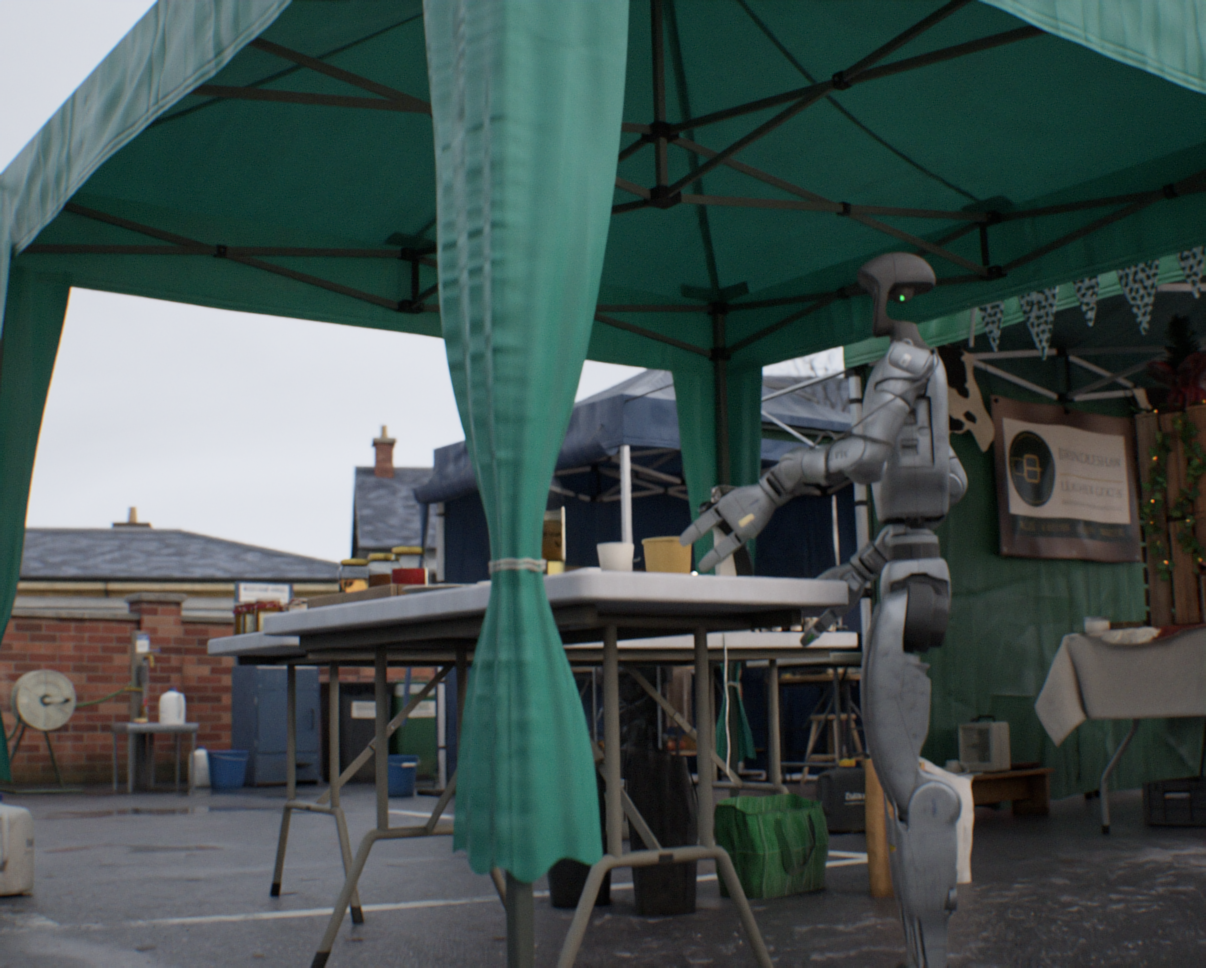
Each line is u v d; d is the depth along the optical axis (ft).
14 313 15.660
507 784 6.815
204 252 16.924
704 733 8.796
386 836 10.397
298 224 17.757
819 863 13.995
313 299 17.834
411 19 15.424
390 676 42.299
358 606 9.579
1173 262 17.359
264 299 17.438
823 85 12.893
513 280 7.249
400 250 18.497
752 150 17.763
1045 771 21.639
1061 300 18.645
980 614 22.558
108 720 37.281
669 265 20.433
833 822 19.866
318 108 15.936
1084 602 24.056
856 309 19.477
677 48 16.951
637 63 16.810
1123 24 10.982
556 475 34.879
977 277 17.799
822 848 14.036
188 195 16.763
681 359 21.112
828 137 16.969
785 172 17.887
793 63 16.122
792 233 19.241
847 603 8.824
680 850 8.564
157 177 16.329
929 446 8.522
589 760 7.092
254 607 13.907
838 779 19.932
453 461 32.242
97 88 12.937
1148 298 16.037
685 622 8.839
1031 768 21.665
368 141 16.477
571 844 6.899
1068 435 24.258
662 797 12.669
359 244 18.338
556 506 34.653
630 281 20.611
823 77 16.098
